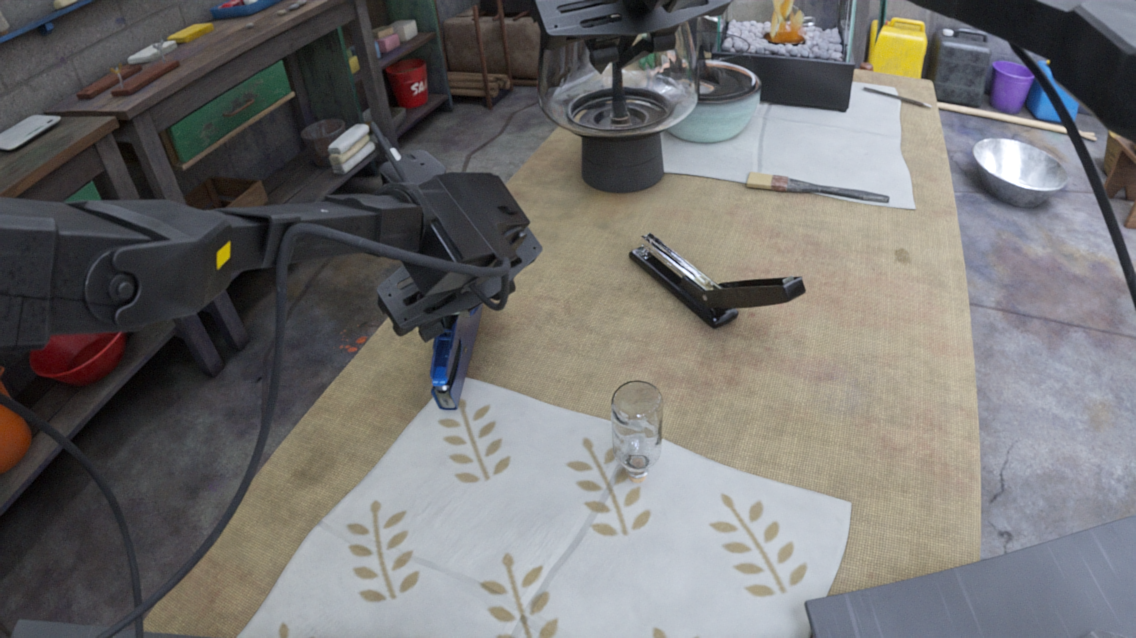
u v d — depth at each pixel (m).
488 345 0.704
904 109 1.078
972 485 0.507
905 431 0.563
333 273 2.241
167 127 1.564
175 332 1.771
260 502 0.566
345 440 0.617
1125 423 1.410
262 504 0.564
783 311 0.703
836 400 0.601
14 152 1.334
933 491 0.510
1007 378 1.594
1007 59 2.858
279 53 1.874
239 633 0.465
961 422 0.561
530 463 0.580
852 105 1.095
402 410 0.643
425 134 3.047
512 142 2.884
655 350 0.676
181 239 0.213
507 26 3.205
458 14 3.416
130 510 1.508
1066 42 0.185
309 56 2.477
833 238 0.798
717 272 0.765
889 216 0.825
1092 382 1.534
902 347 0.644
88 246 0.183
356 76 2.569
